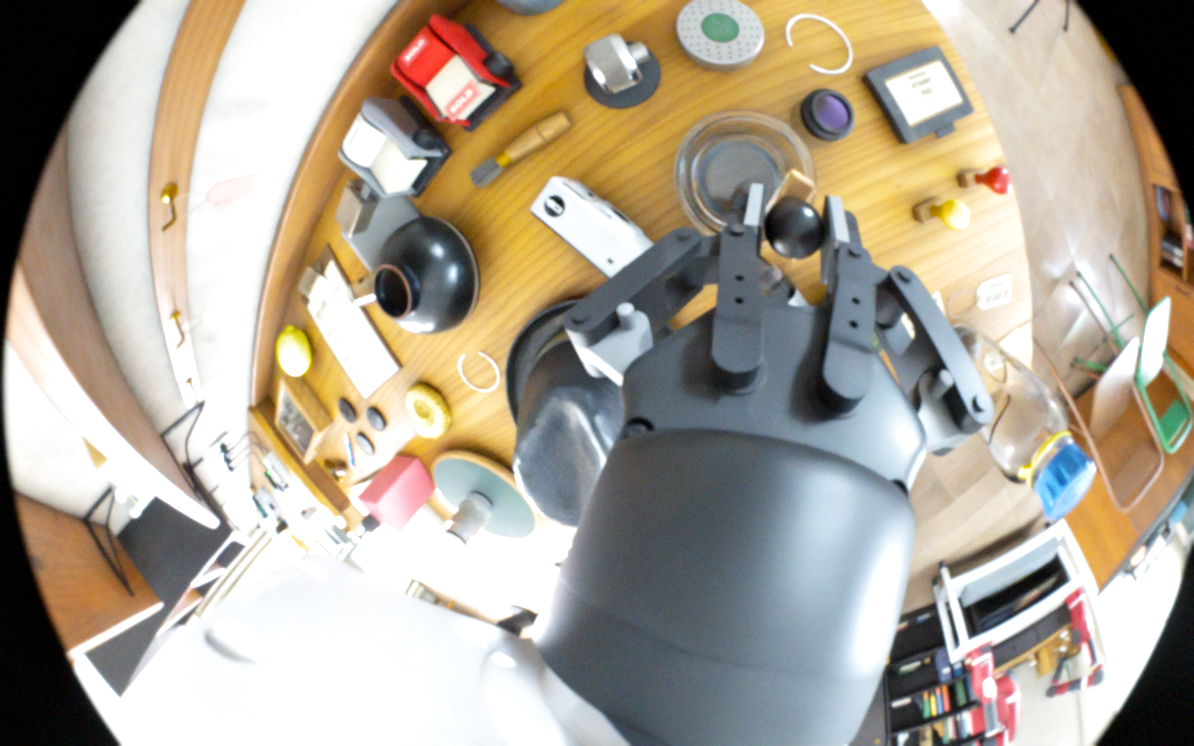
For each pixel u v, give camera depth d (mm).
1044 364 678
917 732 910
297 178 259
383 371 469
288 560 4097
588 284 328
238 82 90
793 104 196
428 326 312
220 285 275
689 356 87
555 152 268
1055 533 758
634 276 106
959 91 113
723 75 199
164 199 92
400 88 249
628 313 98
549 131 242
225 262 256
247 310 384
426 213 326
